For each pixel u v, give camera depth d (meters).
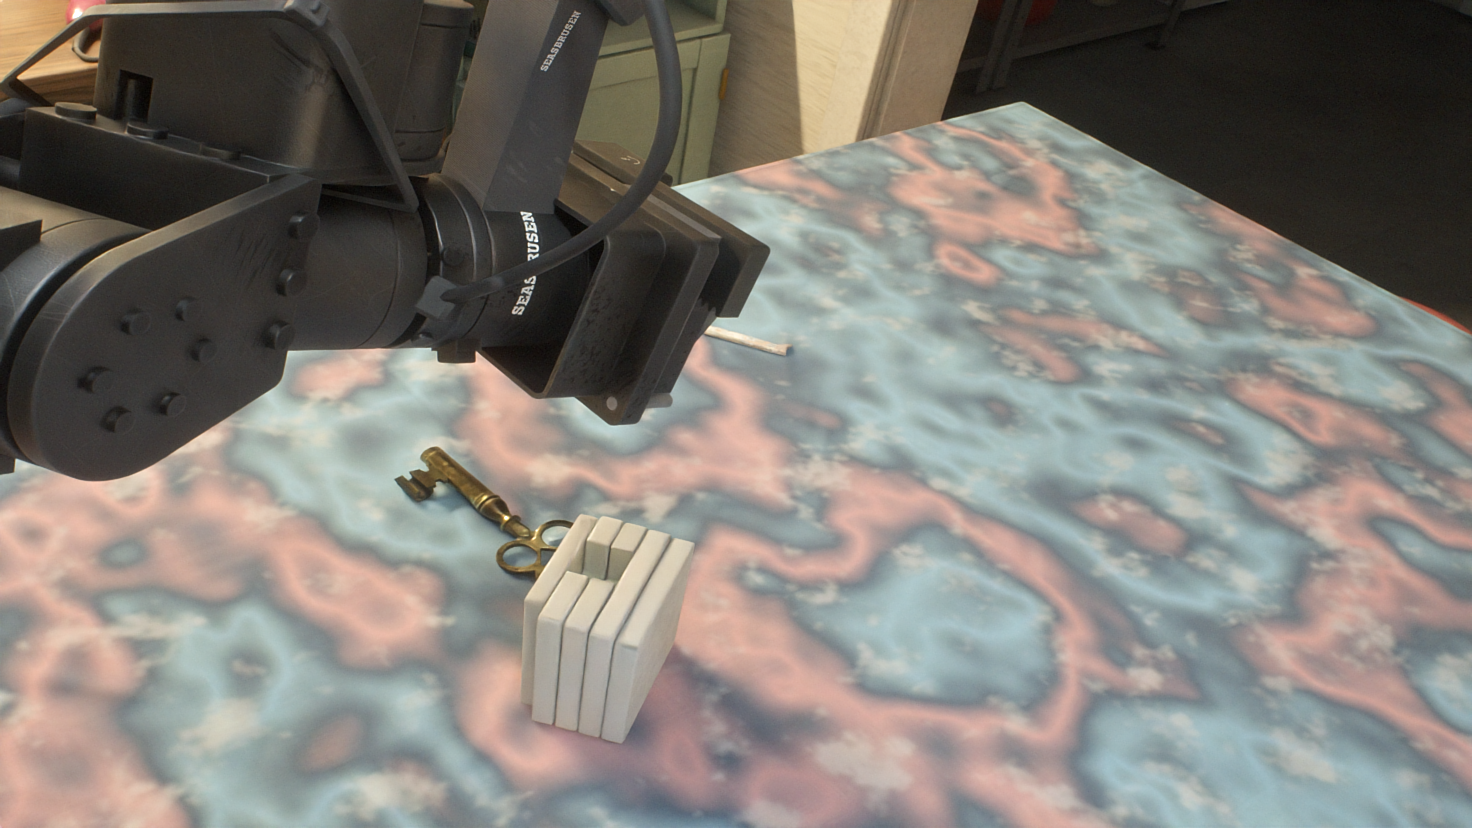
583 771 0.610
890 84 1.769
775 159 1.999
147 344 0.251
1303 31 3.559
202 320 0.264
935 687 0.670
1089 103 3.070
